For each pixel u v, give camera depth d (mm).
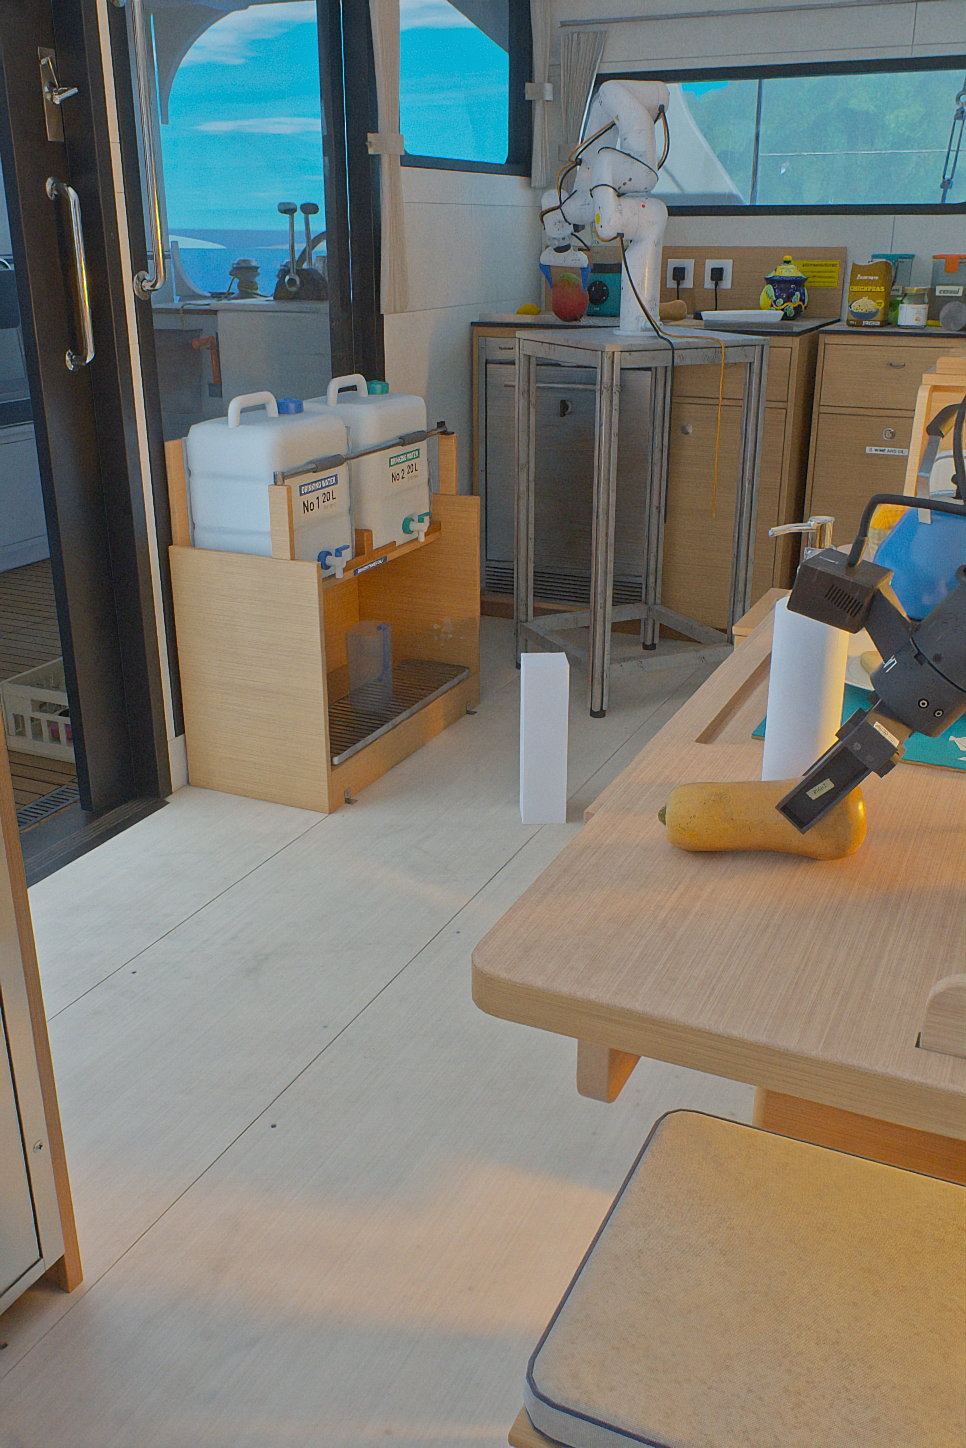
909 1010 694
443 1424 1334
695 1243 1002
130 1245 1569
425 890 2409
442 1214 1618
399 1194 1651
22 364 5277
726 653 3359
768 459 3529
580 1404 870
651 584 3697
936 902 805
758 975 727
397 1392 1370
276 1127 1775
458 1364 1404
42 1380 1385
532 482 3430
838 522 3608
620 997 706
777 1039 670
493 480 3894
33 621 4063
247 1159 1714
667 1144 1115
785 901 807
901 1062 651
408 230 3389
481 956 746
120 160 2394
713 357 3055
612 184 3032
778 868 848
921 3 3517
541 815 2669
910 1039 669
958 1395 873
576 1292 961
